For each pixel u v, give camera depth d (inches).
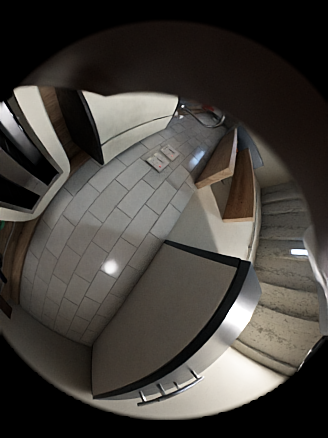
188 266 7.90
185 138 19.39
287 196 36.10
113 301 10.33
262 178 58.12
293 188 33.01
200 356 2.17
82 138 5.35
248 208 17.19
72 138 5.90
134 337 4.85
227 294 3.84
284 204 38.75
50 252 6.95
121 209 12.40
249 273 3.95
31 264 4.53
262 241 45.27
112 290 10.60
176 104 8.21
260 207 54.36
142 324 5.87
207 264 6.52
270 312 15.30
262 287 27.81
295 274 16.04
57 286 6.47
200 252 7.95
